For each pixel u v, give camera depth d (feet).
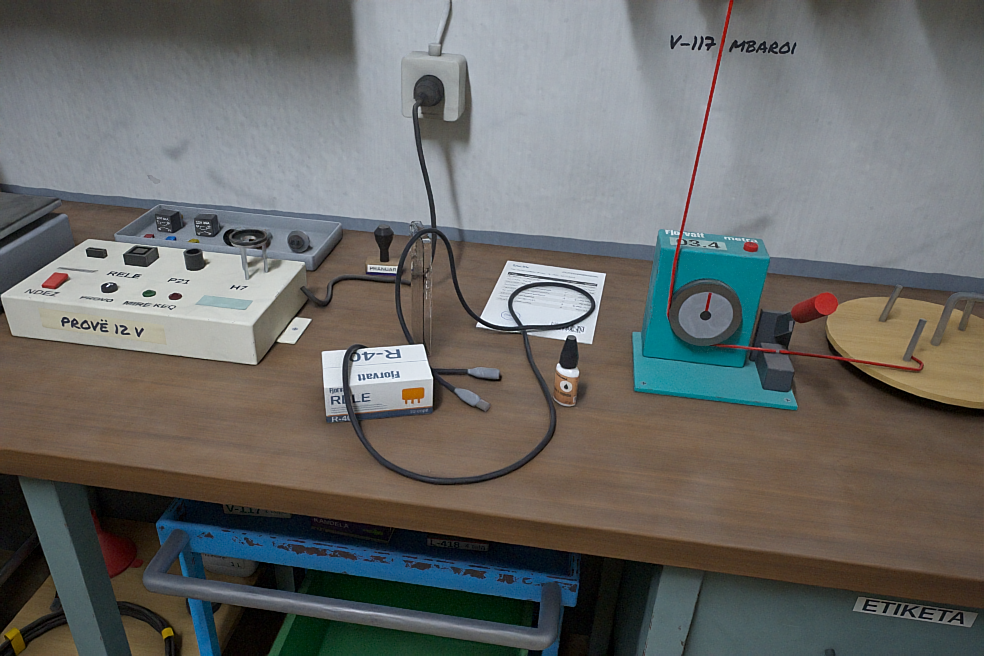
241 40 3.632
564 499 2.312
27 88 3.898
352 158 3.848
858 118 3.433
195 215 3.972
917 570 2.138
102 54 3.757
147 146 3.967
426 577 2.886
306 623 4.303
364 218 4.002
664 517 2.267
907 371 2.863
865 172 3.544
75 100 3.895
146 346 2.876
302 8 3.522
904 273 3.757
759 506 2.330
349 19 3.518
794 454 2.562
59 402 2.598
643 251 3.884
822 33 3.283
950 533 2.272
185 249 3.282
